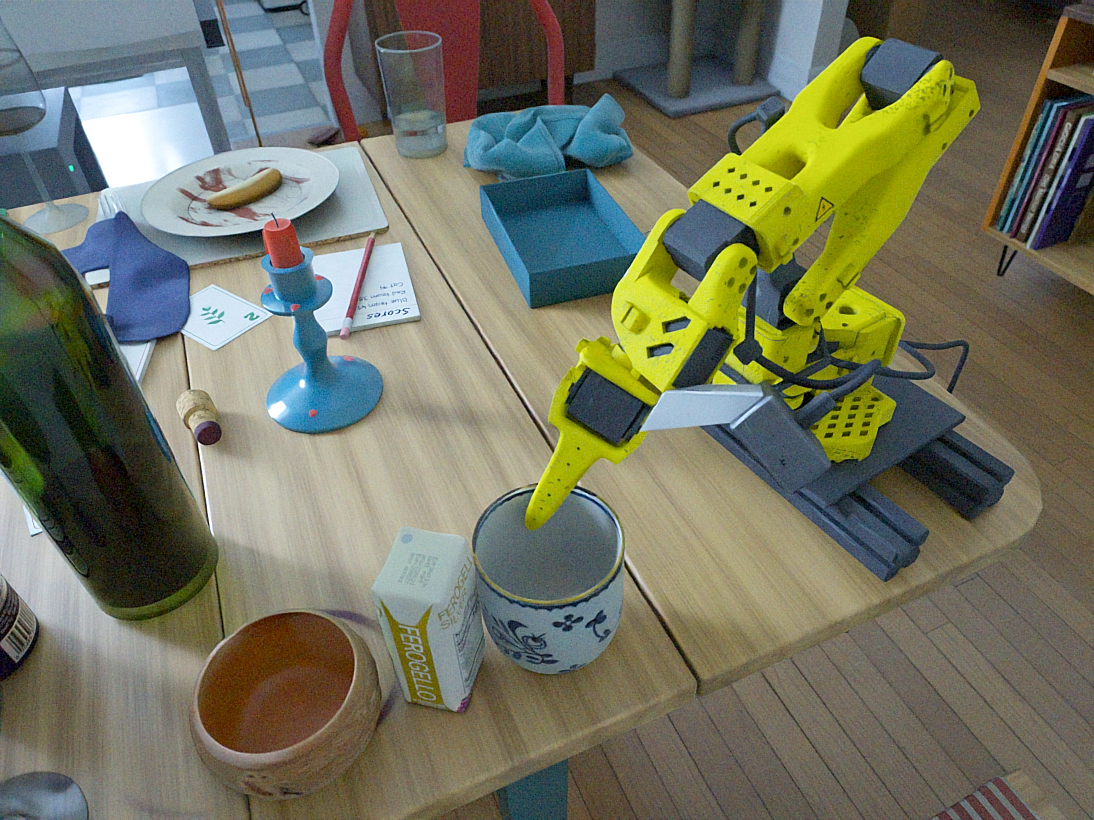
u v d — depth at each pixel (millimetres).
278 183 829
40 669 425
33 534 496
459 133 966
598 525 407
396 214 810
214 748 335
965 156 2604
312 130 2903
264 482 527
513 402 583
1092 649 1233
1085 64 1659
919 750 1121
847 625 448
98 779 379
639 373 365
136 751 389
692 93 2993
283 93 3209
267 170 835
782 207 345
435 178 872
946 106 365
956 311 1935
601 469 529
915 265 2099
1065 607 1292
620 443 380
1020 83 3106
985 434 547
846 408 490
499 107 3025
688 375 358
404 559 350
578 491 401
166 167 2155
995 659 1225
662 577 462
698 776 1103
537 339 641
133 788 376
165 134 2334
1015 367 1766
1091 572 1343
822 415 337
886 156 358
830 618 438
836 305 480
